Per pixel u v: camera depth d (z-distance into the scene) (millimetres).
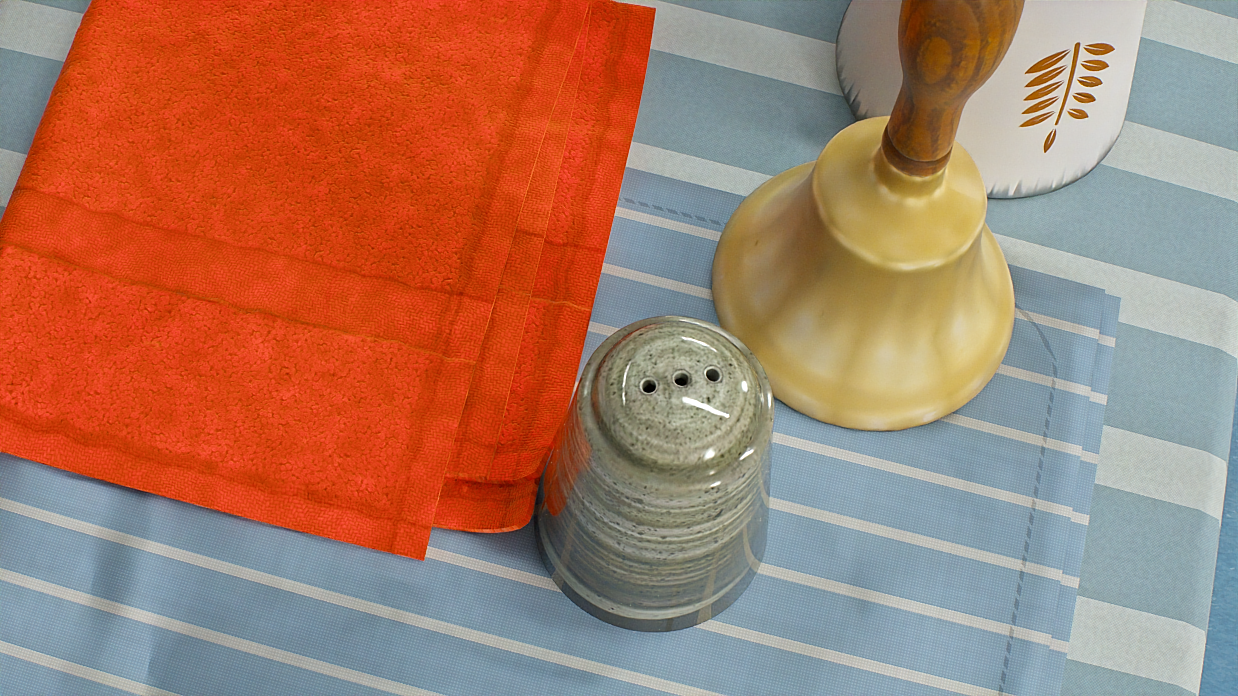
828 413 515
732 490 439
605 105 557
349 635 485
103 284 516
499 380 512
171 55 550
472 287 522
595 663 486
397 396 507
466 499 501
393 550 494
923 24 415
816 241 492
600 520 453
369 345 513
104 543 492
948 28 411
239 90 546
